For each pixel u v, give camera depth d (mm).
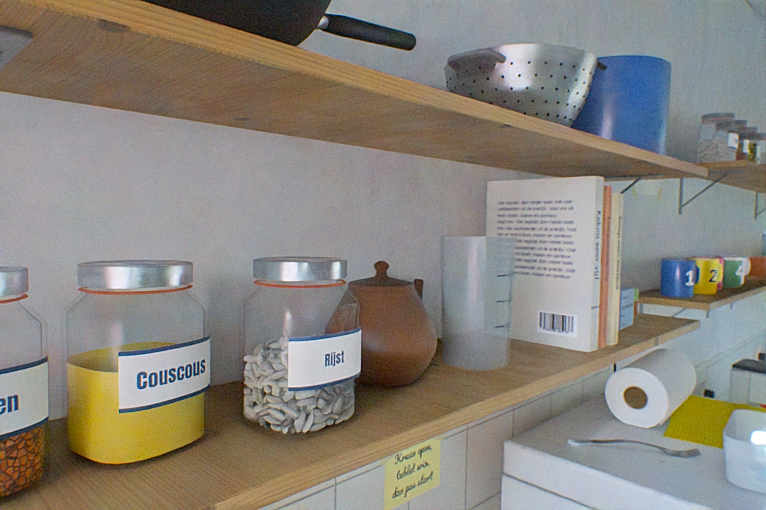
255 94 460
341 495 753
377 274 652
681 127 1707
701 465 846
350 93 451
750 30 2261
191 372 432
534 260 873
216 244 612
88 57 363
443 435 907
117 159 533
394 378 610
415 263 851
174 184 575
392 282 634
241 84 427
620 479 797
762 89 2464
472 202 949
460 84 770
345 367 482
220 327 620
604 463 848
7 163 470
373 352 593
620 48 1356
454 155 833
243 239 636
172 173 573
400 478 836
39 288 492
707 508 718
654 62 938
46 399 374
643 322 1082
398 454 831
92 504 354
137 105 511
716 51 1934
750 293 1604
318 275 467
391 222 809
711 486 777
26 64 382
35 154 485
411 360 605
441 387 623
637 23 1423
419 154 828
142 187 552
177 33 327
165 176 568
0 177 467
